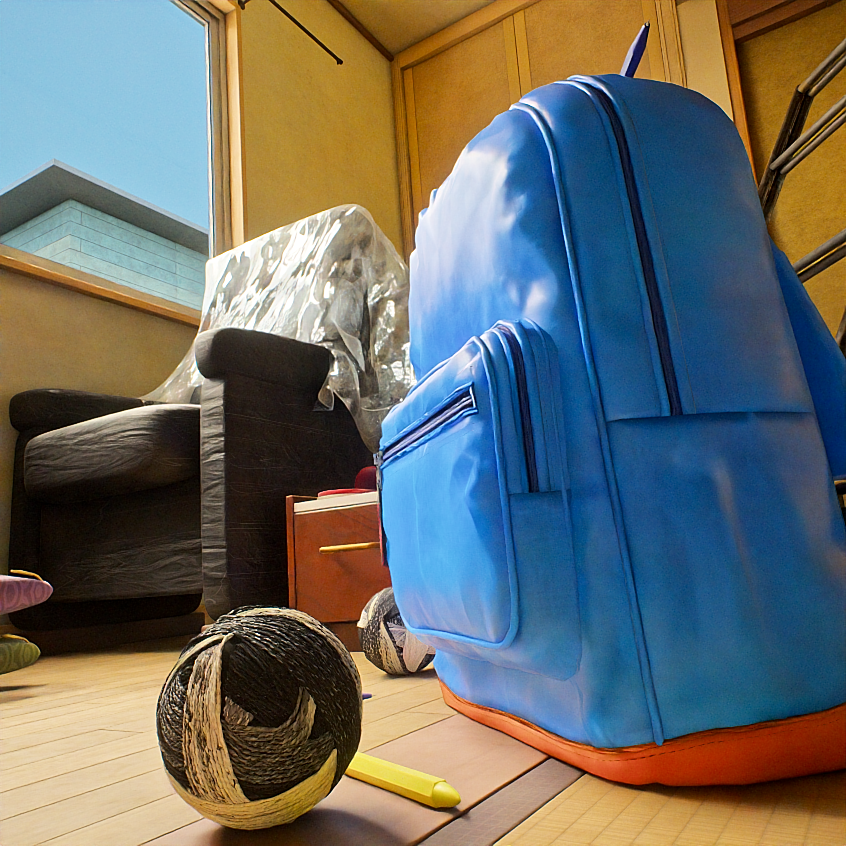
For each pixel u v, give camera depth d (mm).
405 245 3111
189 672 321
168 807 375
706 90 2503
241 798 305
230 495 1180
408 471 514
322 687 322
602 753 362
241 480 1201
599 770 366
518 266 435
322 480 1374
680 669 349
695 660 351
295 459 1319
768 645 352
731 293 409
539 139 435
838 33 2345
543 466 389
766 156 2411
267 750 302
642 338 390
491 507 392
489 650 426
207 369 1221
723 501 365
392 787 368
